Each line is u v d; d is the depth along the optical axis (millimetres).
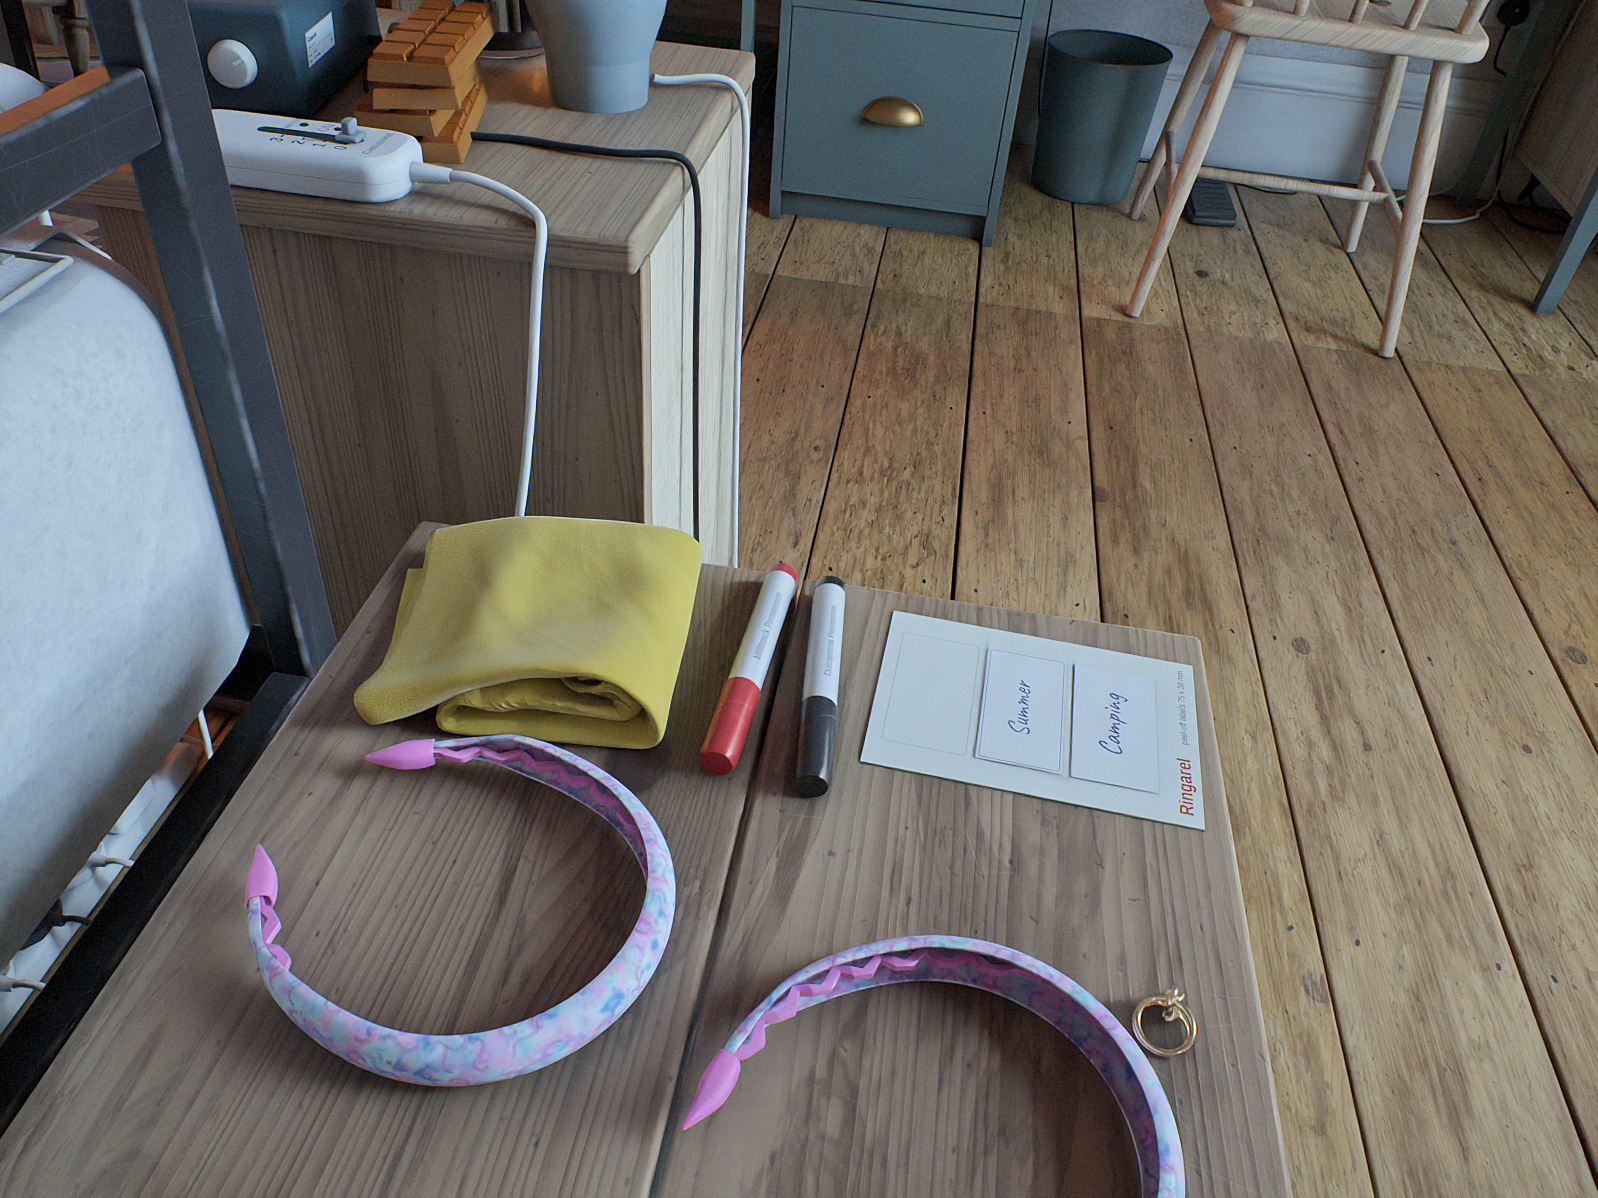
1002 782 517
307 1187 370
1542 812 1158
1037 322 1896
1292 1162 873
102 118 485
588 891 461
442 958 434
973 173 2035
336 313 709
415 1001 420
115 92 490
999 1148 394
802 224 2128
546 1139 386
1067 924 464
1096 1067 417
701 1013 425
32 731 532
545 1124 390
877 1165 387
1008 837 496
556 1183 376
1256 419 1707
